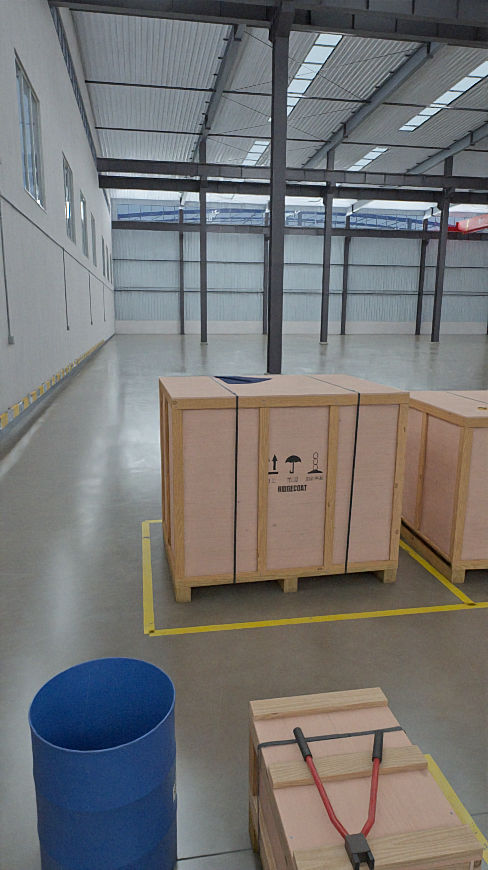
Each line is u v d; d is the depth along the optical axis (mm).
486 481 3747
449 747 2394
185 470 3427
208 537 3547
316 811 1508
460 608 3530
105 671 1995
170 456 3820
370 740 1761
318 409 3520
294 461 3559
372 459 3667
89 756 1569
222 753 2353
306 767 1626
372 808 1463
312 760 1652
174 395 3377
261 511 3562
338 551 3755
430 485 4176
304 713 1868
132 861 1675
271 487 3564
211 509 3513
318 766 1630
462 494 3724
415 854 1366
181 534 3484
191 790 2169
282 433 3505
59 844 1659
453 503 3839
